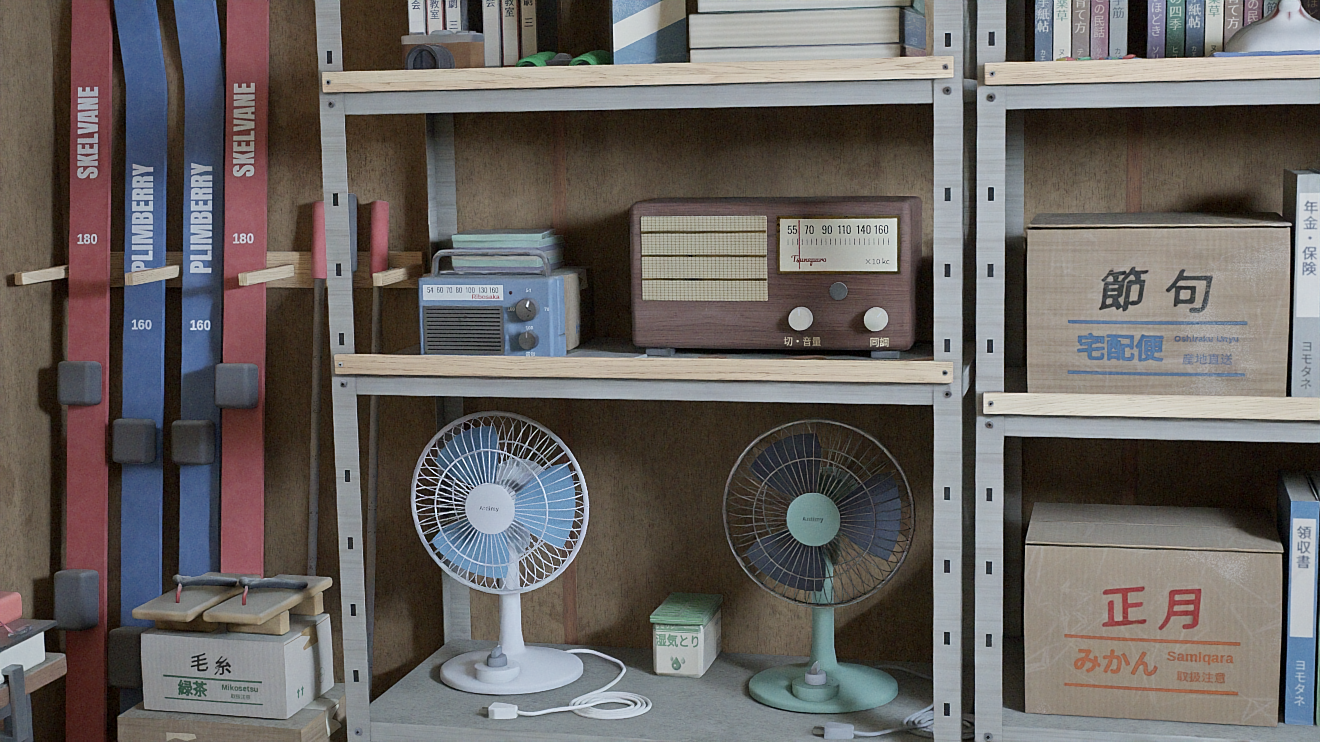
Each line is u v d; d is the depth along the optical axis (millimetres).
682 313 2831
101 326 3245
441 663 3101
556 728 2764
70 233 3258
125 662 3203
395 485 3254
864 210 2744
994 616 2562
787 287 2787
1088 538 2601
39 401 3274
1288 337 2563
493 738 2769
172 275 3224
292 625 2865
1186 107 2855
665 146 3057
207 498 3225
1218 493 2923
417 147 3159
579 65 2679
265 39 3169
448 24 2906
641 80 2565
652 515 3149
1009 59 2892
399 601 3282
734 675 3004
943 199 2501
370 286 3190
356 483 2763
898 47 2546
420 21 2916
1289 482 2656
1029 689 2623
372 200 3192
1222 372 2510
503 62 2893
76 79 3254
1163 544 2557
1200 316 2505
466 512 2925
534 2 2868
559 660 3020
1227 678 2554
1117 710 2597
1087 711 2608
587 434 3157
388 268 3178
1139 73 2408
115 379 3355
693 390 2623
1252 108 2833
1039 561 2595
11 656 2370
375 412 3148
